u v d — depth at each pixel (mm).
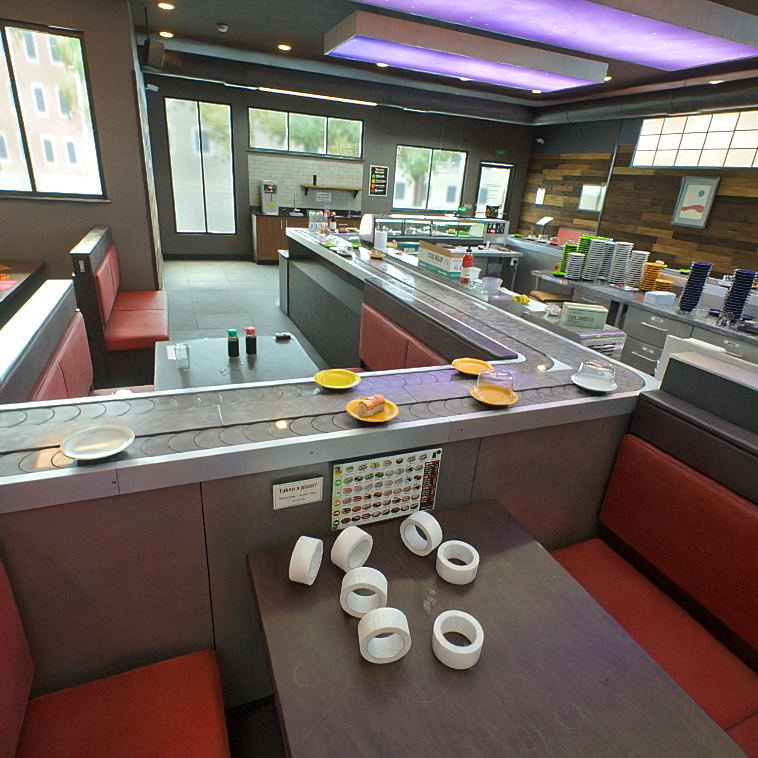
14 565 1066
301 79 6485
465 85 7116
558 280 4660
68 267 4530
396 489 1396
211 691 1221
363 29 3820
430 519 1297
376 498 1380
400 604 1160
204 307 6077
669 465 1542
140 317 4011
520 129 10496
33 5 3767
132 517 1130
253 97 8357
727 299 3459
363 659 1021
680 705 978
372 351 3023
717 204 6107
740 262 5926
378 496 1380
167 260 8726
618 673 1033
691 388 1581
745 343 3175
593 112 6906
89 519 1091
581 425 1627
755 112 5583
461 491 1526
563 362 1917
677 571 1543
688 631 1487
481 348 1988
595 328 2472
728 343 3273
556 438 1603
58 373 1905
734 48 3459
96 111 4165
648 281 4294
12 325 1811
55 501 1034
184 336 5020
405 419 1377
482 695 968
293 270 5503
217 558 1267
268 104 8485
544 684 999
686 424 1507
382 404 1356
